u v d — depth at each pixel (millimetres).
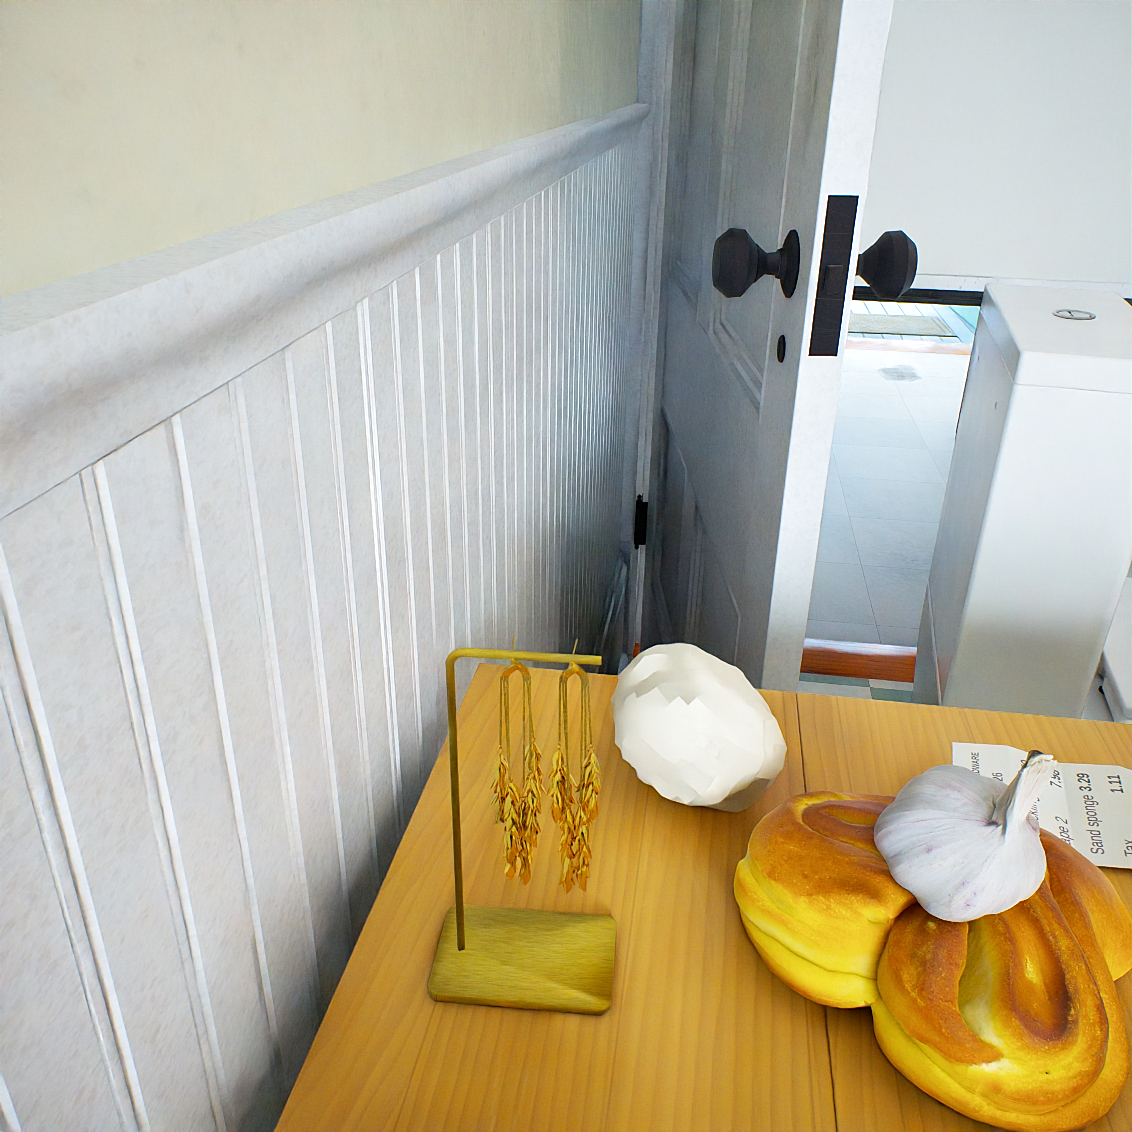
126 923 283
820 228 761
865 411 3605
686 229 1510
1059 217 1853
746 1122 346
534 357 858
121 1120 291
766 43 984
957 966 352
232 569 332
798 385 814
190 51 290
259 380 340
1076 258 1878
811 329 794
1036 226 1865
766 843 411
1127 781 510
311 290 358
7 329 200
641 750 467
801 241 802
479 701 573
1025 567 1135
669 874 452
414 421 520
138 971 291
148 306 242
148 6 267
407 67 481
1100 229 1851
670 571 1676
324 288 375
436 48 524
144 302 241
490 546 740
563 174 903
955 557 1301
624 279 1598
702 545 1329
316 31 375
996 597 1160
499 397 726
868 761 529
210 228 309
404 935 418
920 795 363
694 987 397
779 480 872
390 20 452
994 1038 339
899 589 2362
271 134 345
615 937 416
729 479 1100
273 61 342
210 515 314
